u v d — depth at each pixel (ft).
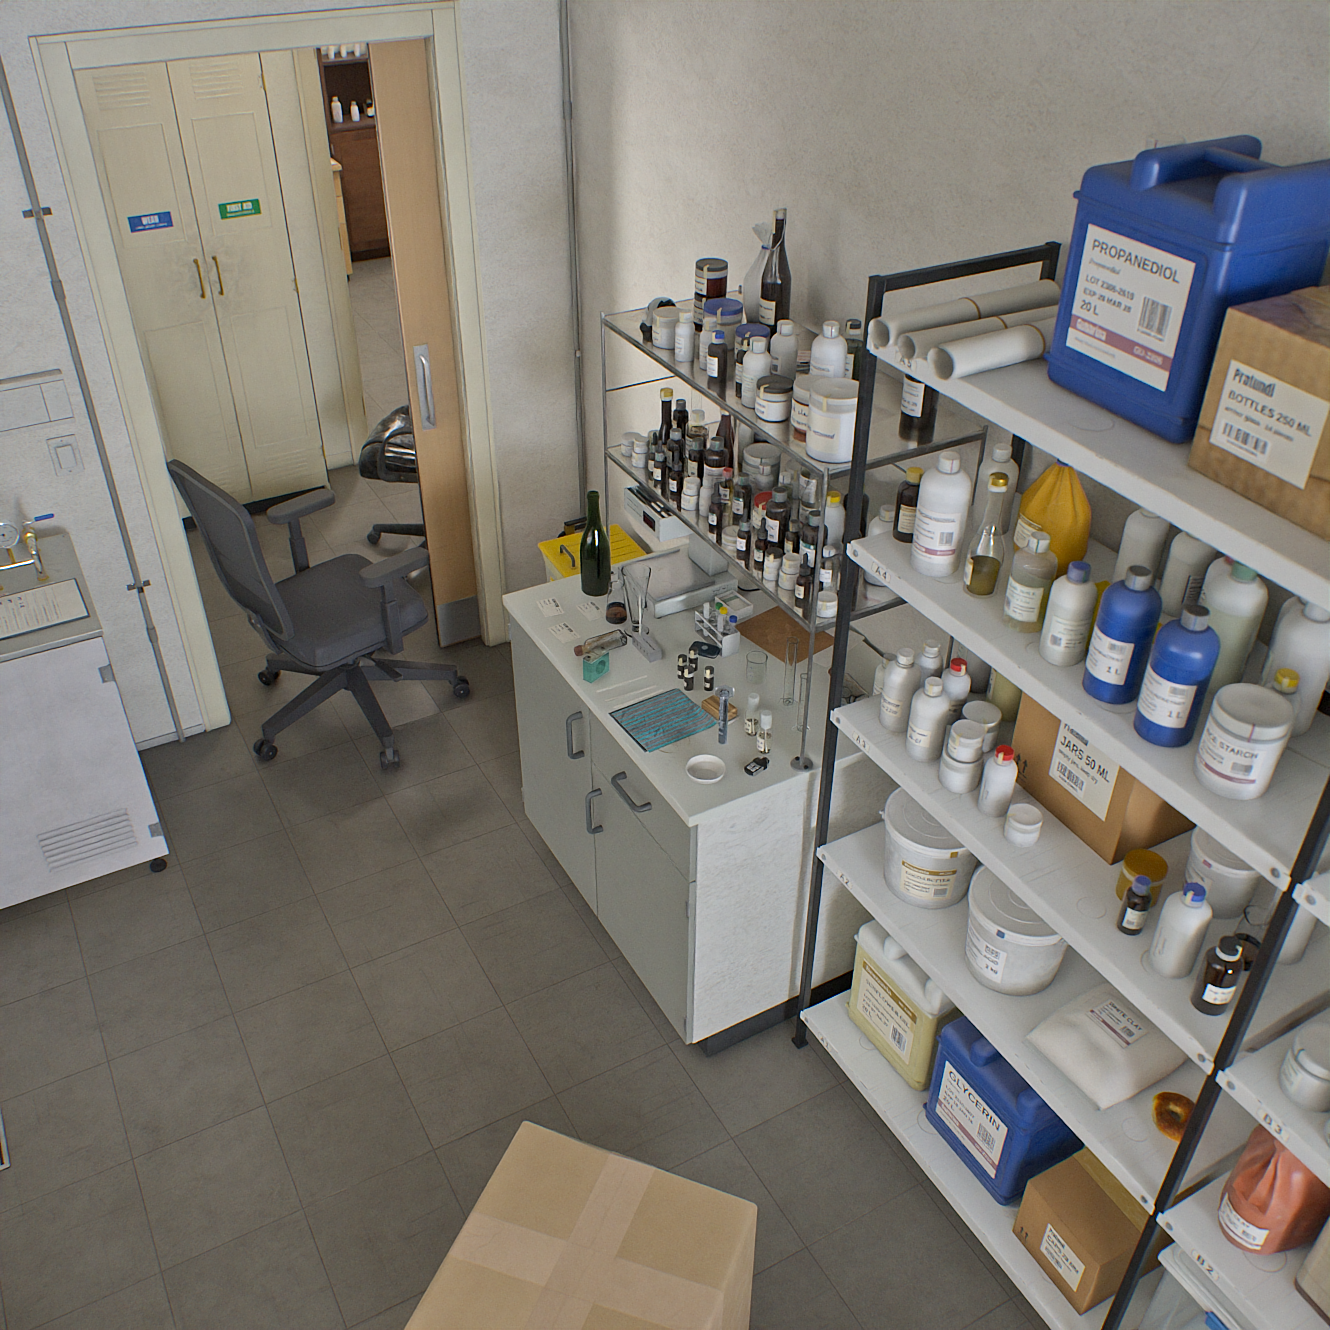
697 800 9.284
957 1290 9.332
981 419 8.926
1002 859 7.732
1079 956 8.827
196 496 12.773
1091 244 6.203
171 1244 9.565
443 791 13.806
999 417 6.603
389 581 13.169
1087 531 7.617
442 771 14.076
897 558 7.977
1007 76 7.806
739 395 9.168
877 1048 10.435
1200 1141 7.637
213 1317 9.115
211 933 12.117
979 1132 9.248
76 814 11.843
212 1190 9.937
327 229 17.990
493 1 12.087
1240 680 6.836
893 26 8.560
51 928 12.142
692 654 10.467
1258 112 6.408
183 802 13.623
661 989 10.848
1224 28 6.435
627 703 10.215
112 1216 9.742
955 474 7.481
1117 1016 8.074
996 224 8.255
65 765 11.528
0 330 11.430
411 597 14.059
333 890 12.594
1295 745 6.495
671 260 12.133
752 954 10.485
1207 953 6.657
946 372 6.835
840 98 9.264
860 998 10.425
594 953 11.964
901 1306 9.233
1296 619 6.288
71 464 12.317
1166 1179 7.148
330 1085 10.746
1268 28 6.227
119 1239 9.590
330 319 18.735
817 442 8.267
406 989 11.594
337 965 11.815
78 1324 9.053
